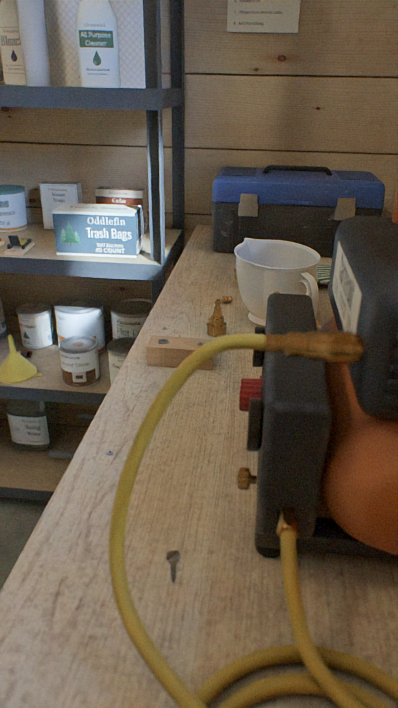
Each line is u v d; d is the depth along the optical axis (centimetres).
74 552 46.5
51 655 38.1
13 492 167.1
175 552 42.5
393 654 38.7
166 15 134.4
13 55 132.7
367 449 38.9
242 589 43.4
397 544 39.8
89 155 152.5
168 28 135.7
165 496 53.0
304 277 84.7
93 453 58.9
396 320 33.8
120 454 58.9
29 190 159.2
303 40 133.6
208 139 146.9
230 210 124.1
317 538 44.6
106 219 127.7
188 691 33.6
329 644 39.3
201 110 143.7
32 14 118.4
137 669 37.3
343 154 144.8
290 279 84.3
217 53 137.0
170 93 123.8
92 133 149.6
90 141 150.7
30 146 153.2
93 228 129.0
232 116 143.5
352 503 39.8
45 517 50.2
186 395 70.3
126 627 36.1
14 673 36.9
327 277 107.2
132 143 149.7
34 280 172.8
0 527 167.5
